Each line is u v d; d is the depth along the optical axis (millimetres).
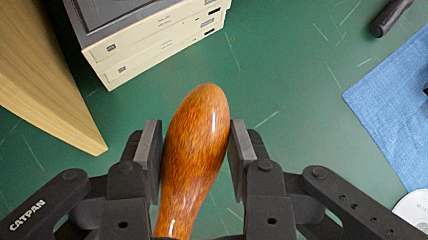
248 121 283
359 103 312
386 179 282
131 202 67
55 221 63
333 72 323
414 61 354
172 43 275
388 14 347
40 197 67
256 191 83
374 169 284
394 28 372
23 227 54
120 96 270
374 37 357
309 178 90
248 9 337
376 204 77
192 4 235
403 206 269
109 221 59
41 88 138
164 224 109
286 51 323
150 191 100
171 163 111
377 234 65
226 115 121
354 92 316
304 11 351
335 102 308
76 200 73
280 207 70
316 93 308
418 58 358
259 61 311
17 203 206
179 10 231
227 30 320
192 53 301
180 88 284
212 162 113
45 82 152
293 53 323
